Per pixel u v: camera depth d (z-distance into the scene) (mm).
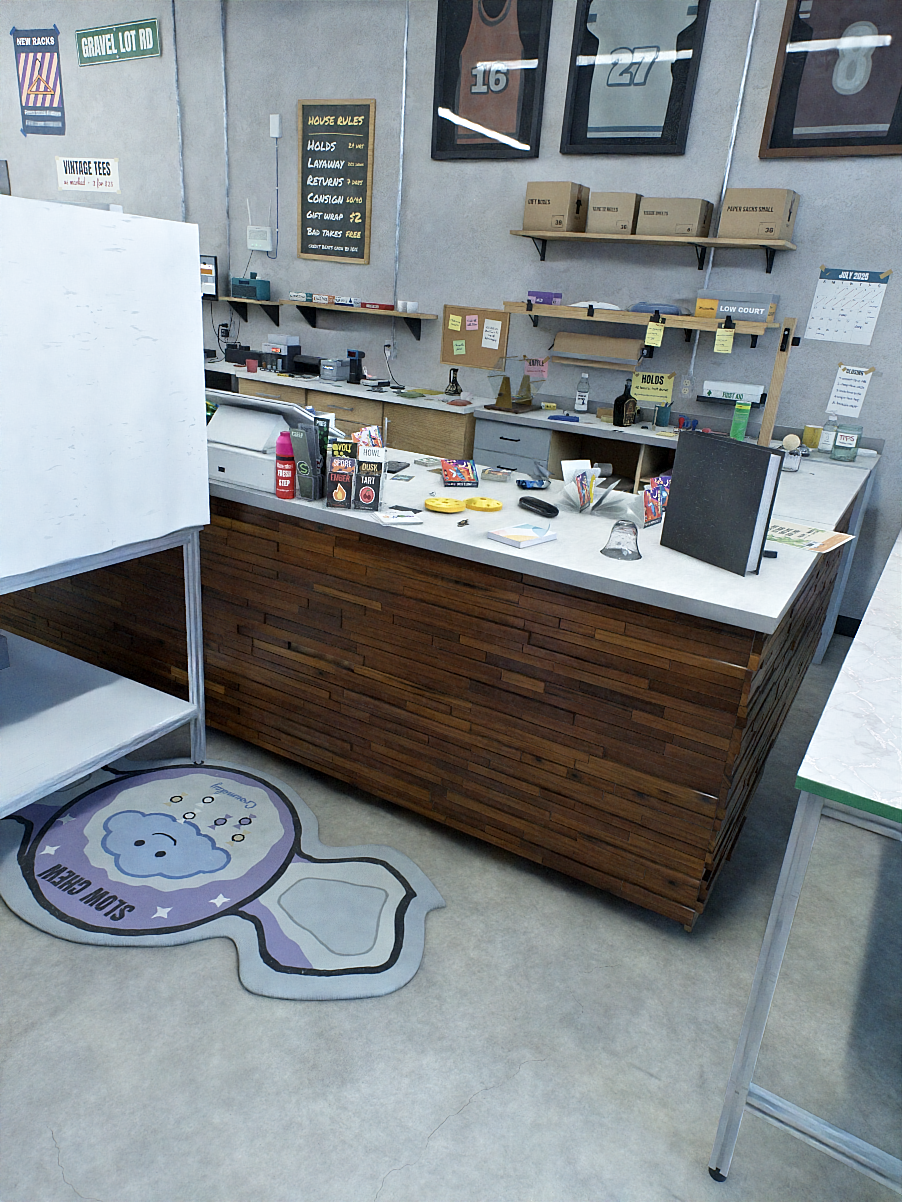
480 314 4661
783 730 3169
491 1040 1761
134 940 1927
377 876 2190
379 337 5039
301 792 2540
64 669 2687
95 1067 1640
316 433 2222
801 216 3780
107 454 2009
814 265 3805
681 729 1875
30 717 2396
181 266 2078
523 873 2267
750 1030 1415
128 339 1989
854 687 1546
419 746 2279
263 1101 1597
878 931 2174
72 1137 1512
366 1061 1692
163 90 5340
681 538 2073
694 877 1968
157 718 2442
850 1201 1518
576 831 2100
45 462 1876
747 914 2190
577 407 4441
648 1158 1554
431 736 2255
